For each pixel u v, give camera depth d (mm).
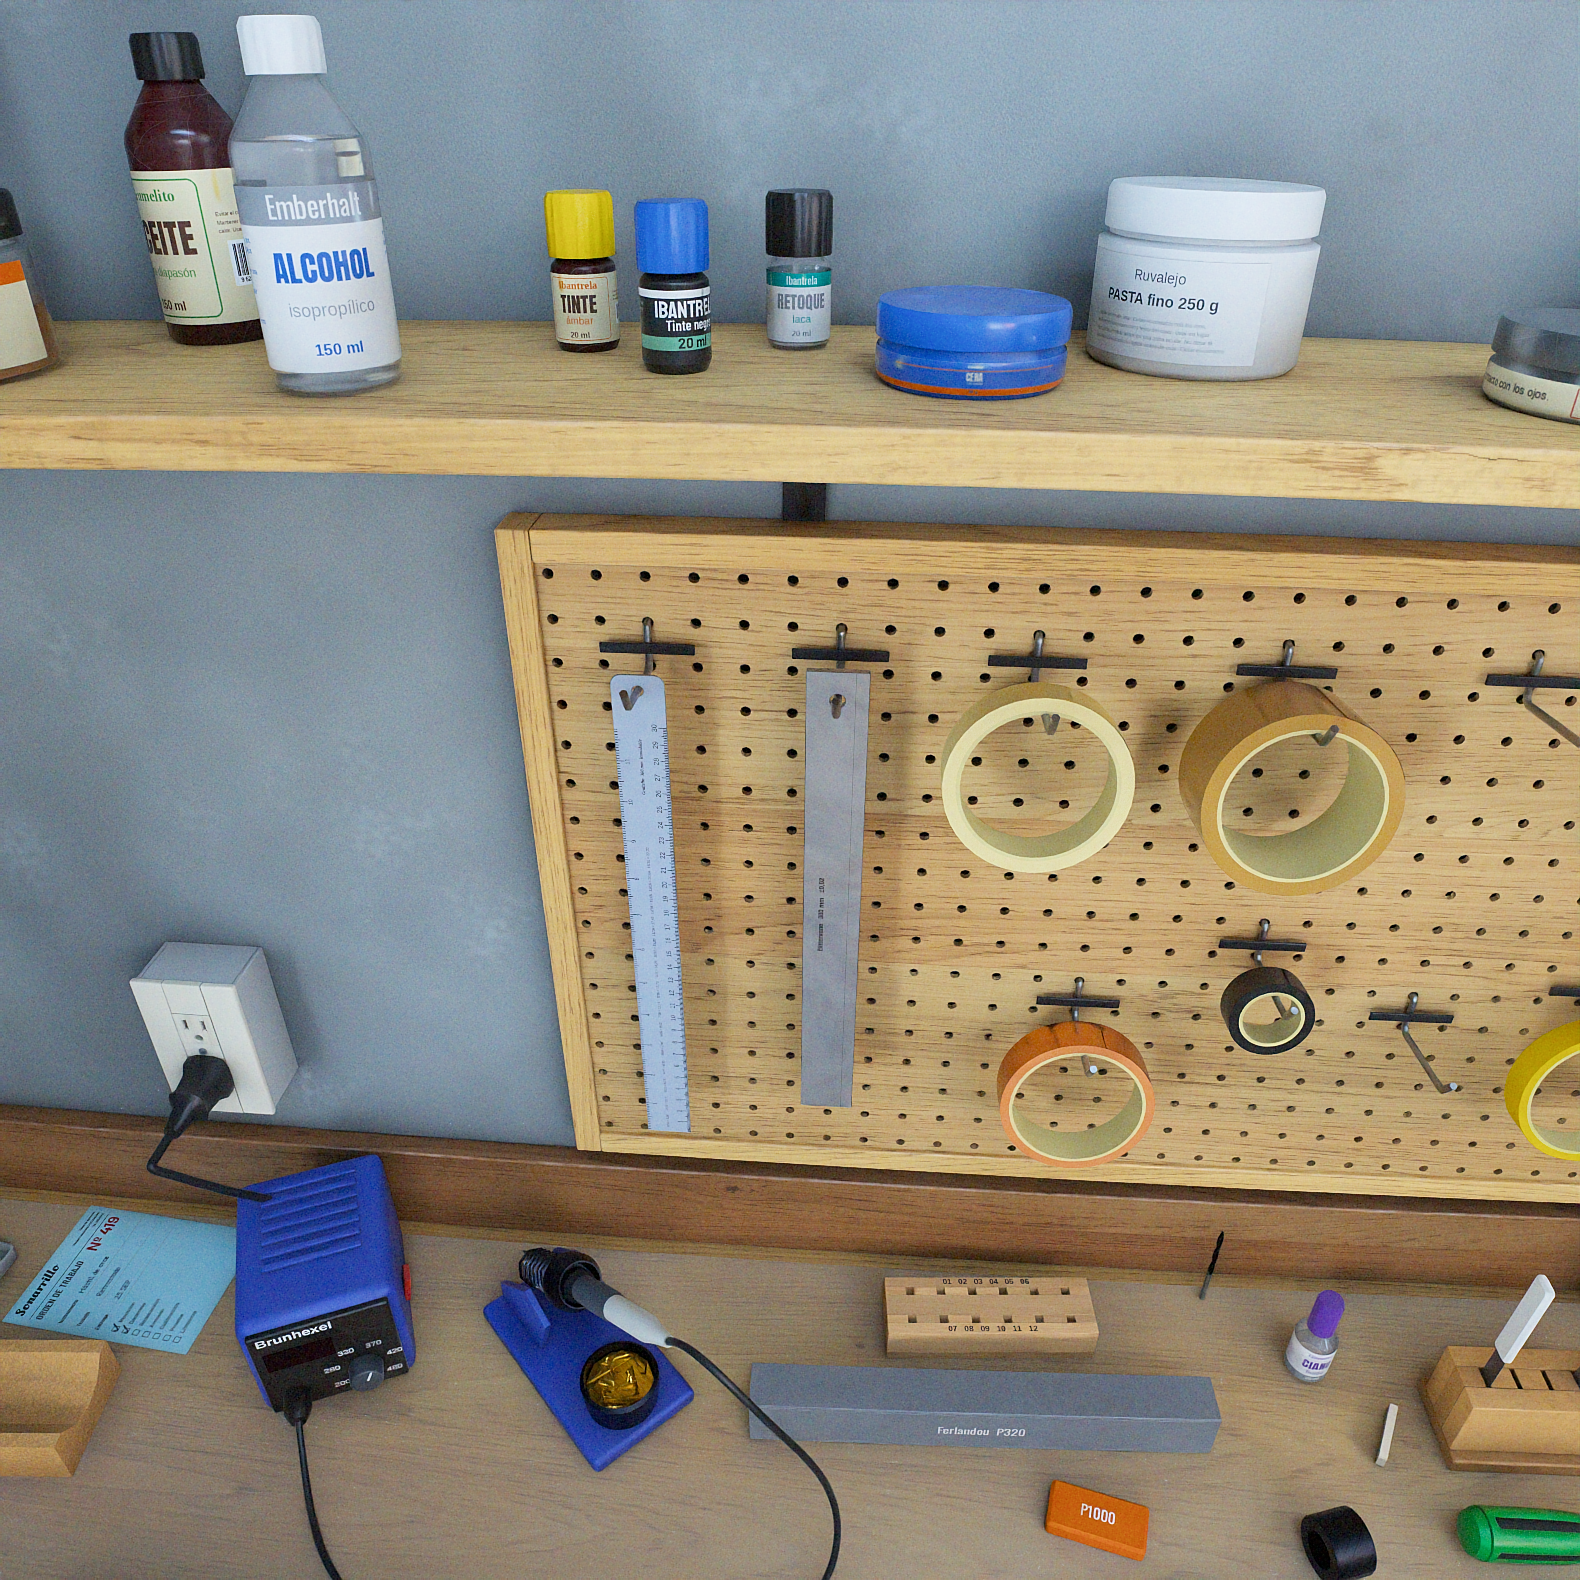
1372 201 505
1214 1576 681
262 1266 749
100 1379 762
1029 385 419
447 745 689
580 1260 754
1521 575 559
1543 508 568
